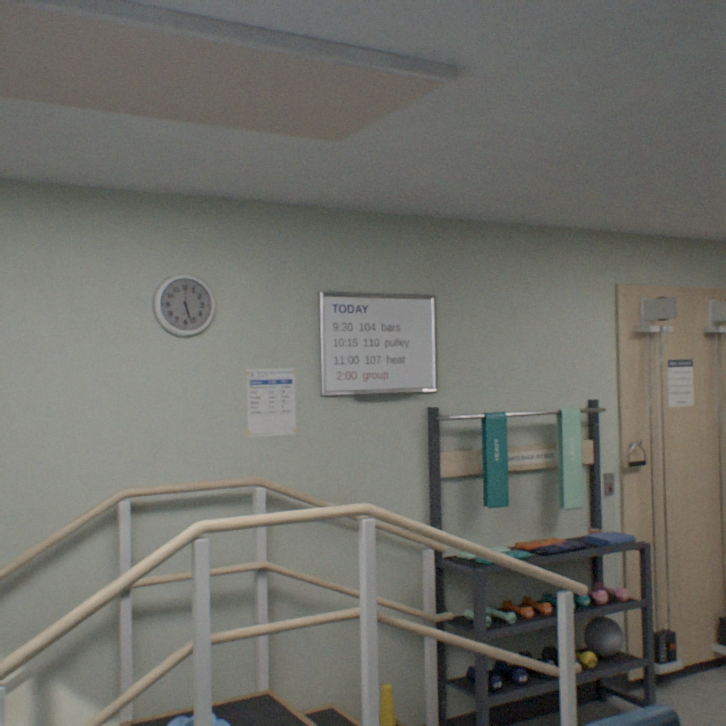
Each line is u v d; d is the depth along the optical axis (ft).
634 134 8.768
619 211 13.056
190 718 9.877
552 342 14.250
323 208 12.191
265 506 11.276
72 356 10.451
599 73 6.933
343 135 8.098
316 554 12.016
